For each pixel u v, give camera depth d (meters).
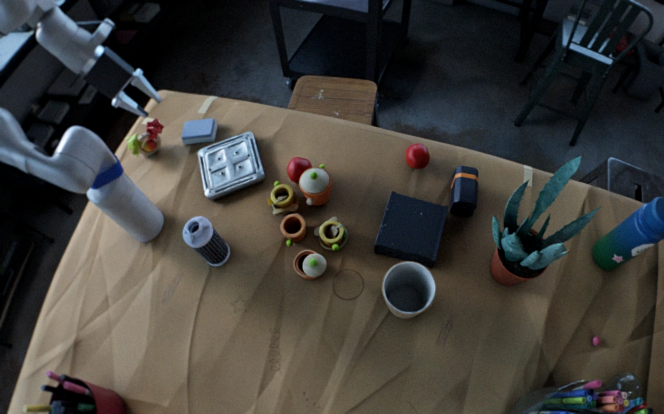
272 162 0.889
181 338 0.699
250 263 0.785
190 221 0.657
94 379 0.626
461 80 2.325
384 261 0.831
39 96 1.580
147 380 0.652
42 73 1.547
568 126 2.305
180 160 0.858
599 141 2.299
